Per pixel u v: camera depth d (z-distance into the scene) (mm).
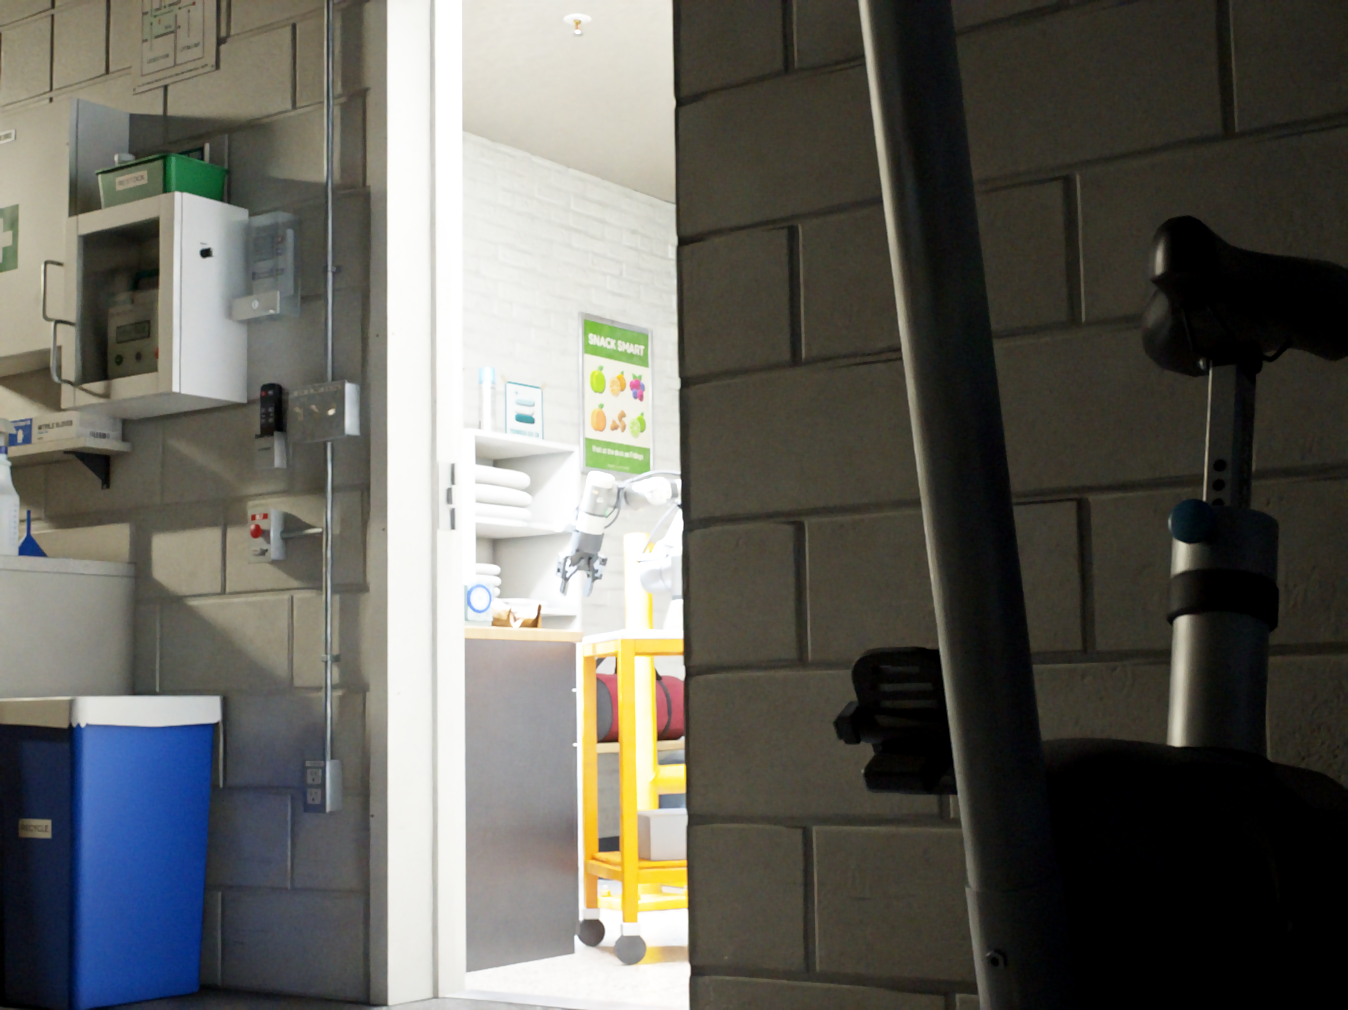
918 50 1383
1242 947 1559
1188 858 1500
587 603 7266
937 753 1694
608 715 6820
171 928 3948
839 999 2540
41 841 3830
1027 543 2436
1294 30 2292
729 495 2702
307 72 4128
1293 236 2274
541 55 6118
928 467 1409
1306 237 2265
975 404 1403
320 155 4085
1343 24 2259
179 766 3982
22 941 3849
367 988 3824
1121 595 2361
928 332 1396
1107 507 2381
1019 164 2485
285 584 4045
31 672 4076
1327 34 2269
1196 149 2355
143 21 4448
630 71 6284
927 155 1386
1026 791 1421
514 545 6774
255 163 4199
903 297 1405
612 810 7299
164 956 3930
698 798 2691
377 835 3824
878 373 2580
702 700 2700
